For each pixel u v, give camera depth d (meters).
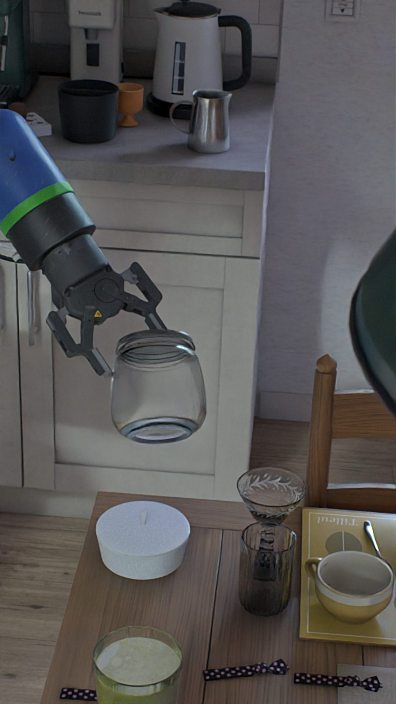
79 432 2.870
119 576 1.652
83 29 2.849
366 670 1.511
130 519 1.680
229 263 2.645
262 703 1.459
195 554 1.698
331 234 3.245
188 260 2.650
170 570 1.657
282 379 3.445
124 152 2.599
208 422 2.830
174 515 1.696
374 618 1.588
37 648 2.648
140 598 1.614
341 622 1.578
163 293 2.697
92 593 1.620
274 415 3.484
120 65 2.907
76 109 2.598
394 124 3.103
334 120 3.111
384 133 3.115
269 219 3.240
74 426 2.864
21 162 1.604
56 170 1.632
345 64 3.047
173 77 2.774
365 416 1.803
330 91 3.079
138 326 2.737
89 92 2.632
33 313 2.690
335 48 3.031
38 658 2.622
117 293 1.628
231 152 2.622
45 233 1.596
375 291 0.549
